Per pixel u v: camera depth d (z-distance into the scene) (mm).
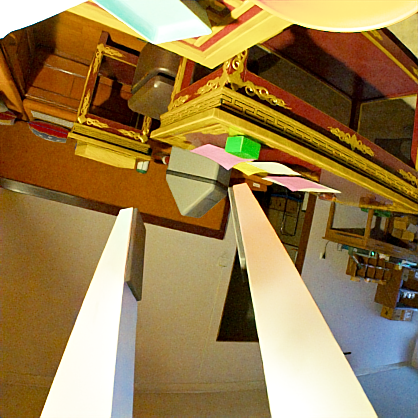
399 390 4739
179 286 3601
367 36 1018
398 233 4737
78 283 3114
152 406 3195
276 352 78
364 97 1499
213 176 2160
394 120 1900
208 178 2166
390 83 1283
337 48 1172
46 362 3000
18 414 2421
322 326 80
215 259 3775
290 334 81
